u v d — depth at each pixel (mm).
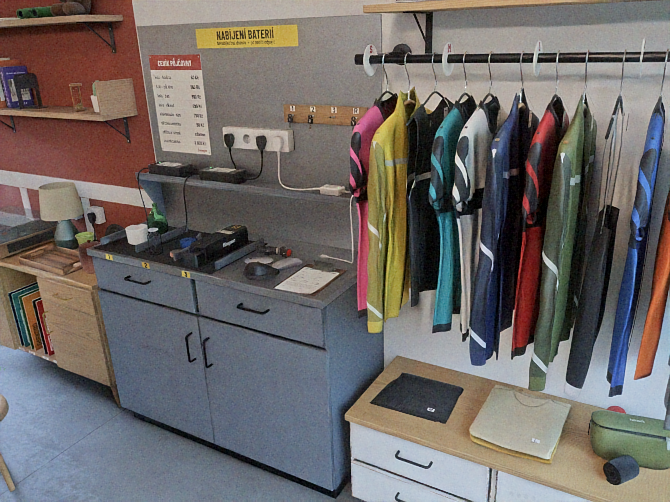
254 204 2517
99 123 2863
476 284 1511
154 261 2292
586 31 1685
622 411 1908
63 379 3164
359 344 2216
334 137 2207
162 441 2650
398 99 1645
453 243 1666
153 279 2326
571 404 2058
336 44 2077
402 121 1658
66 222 3012
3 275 3013
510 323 1795
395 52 1918
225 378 2306
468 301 1667
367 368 2317
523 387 2171
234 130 2384
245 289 2067
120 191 2944
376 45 2003
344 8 2032
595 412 1801
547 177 1507
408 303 2304
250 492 2337
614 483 1683
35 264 2800
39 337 3090
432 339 2304
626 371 1956
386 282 1772
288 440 2240
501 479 1821
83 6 2531
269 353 2132
